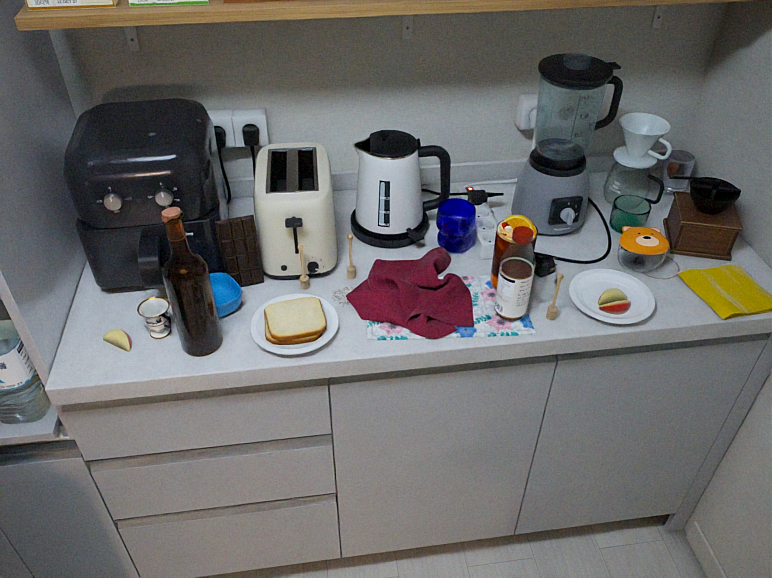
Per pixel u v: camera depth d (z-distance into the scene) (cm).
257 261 135.5
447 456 150.9
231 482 145.5
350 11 118.1
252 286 139.0
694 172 171.1
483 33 148.6
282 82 149.1
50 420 129.4
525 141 167.9
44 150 127.4
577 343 129.5
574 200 146.2
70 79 142.1
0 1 113.6
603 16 150.0
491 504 166.9
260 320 128.9
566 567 182.3
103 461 134.8
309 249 135.7
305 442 141.7
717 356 141.7
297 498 153.0
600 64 135.9
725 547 172.0
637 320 129.3
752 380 149.4
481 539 188.4
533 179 147.6
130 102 134.8
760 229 148.2
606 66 135.3
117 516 147.5
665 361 140.2
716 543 175.8
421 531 170.5
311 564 182.4
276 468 144.6
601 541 188.2
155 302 126.3
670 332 131.4
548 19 148.6
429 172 168.1
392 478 153.4
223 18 115.7
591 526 191.7
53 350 123.2
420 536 172.0
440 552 185.3
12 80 115.6
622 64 158.2
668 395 148.1
